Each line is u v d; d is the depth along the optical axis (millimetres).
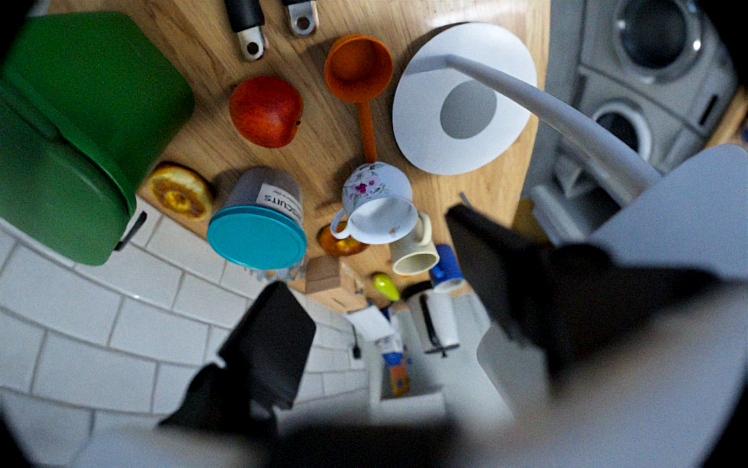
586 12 507
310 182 291
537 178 1540
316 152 253
